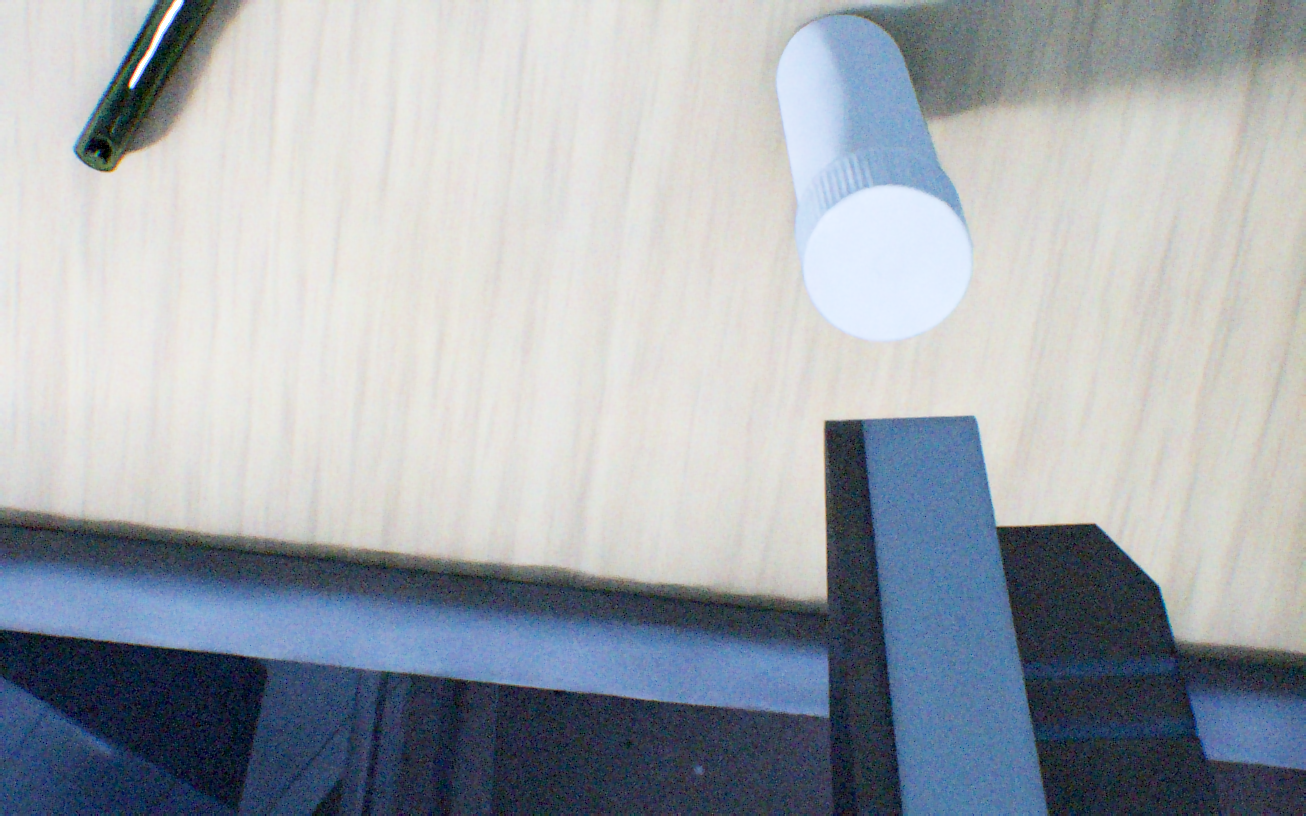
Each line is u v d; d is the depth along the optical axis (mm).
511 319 333
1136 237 329
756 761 1233
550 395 338
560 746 1226
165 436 339
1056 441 342
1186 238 330
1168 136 323
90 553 339
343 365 335
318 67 317
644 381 337
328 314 332
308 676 1030
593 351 335
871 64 297
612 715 1219
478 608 341
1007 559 109
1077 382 339
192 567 340
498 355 335
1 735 919
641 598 349
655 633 343
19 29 314
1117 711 100
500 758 1229
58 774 927
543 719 1219
